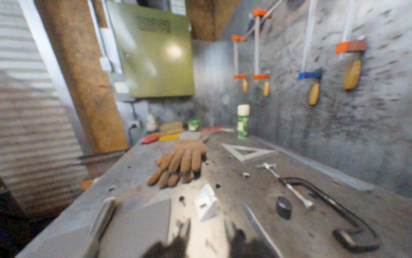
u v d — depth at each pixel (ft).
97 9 2.740
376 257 0.428
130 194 0.818
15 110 2.604
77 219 0.657
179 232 0.360
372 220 0.550
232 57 2.888
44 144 2.900
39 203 3.135
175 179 0.870
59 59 2.607
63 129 2.949
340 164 1.128
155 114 3.762
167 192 0.814
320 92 1.208
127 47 2.427
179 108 3.989
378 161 0.903
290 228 0.541
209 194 0.685
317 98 1.205
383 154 0.876
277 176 0.860
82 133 2.998
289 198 0.700
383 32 0.810
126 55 2.440
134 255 0.472
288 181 0.780
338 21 1.016
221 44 3.415
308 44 1.018
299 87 1.409
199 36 3.670
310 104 1.256
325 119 1.196
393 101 0.807
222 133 2.205
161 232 0.551
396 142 0.816
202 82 4.055
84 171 3.359
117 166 1.224
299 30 1.328
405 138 0.781
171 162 0.954
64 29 2.633
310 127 1.346
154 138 2.031
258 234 0.518
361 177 1.003
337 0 1.005
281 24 1.529
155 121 3.379
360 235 0.477
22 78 2.507
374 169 0.928
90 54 2.884
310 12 0.947
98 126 3.301
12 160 2.757
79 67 2.871
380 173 0.901
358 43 0.824
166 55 2.715
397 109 0.796
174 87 2.950
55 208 3.323
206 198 0.714
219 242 0.506
